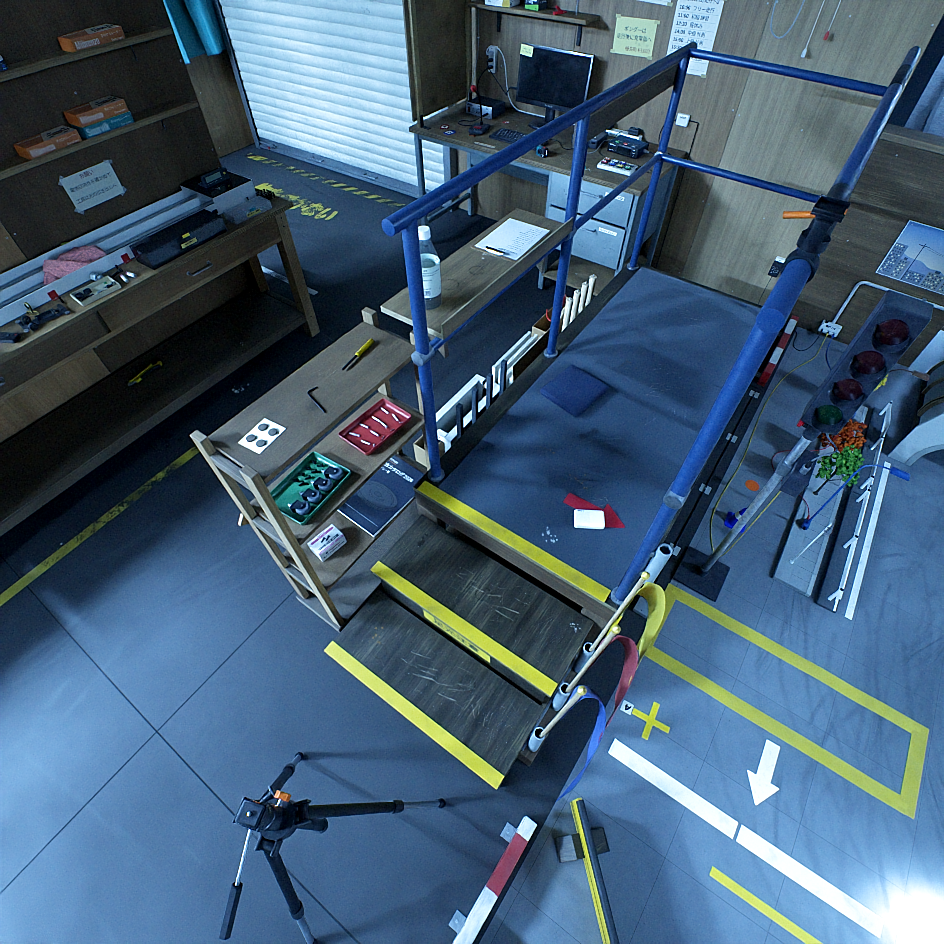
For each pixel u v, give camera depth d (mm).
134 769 1536
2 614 1835
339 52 3351
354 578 1893
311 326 2765
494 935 1305
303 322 2717
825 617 1832
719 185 2634
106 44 1728
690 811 1473
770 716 1630
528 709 1511
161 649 1764
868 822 1447
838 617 1831
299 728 1613
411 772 1540
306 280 3152
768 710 1641
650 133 2660
